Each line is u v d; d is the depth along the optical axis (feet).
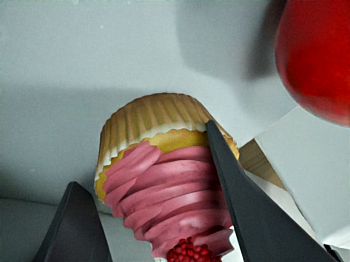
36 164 0.449
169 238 0.326
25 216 0.488
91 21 0.308
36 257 0.318
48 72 0.337
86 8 0.296
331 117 0.302
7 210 0.471
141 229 0.375
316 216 0.808
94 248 0.374
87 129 0.427
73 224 0.356
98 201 0.592
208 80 0.429
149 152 0.340
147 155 0.341
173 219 0.326
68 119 0.401
